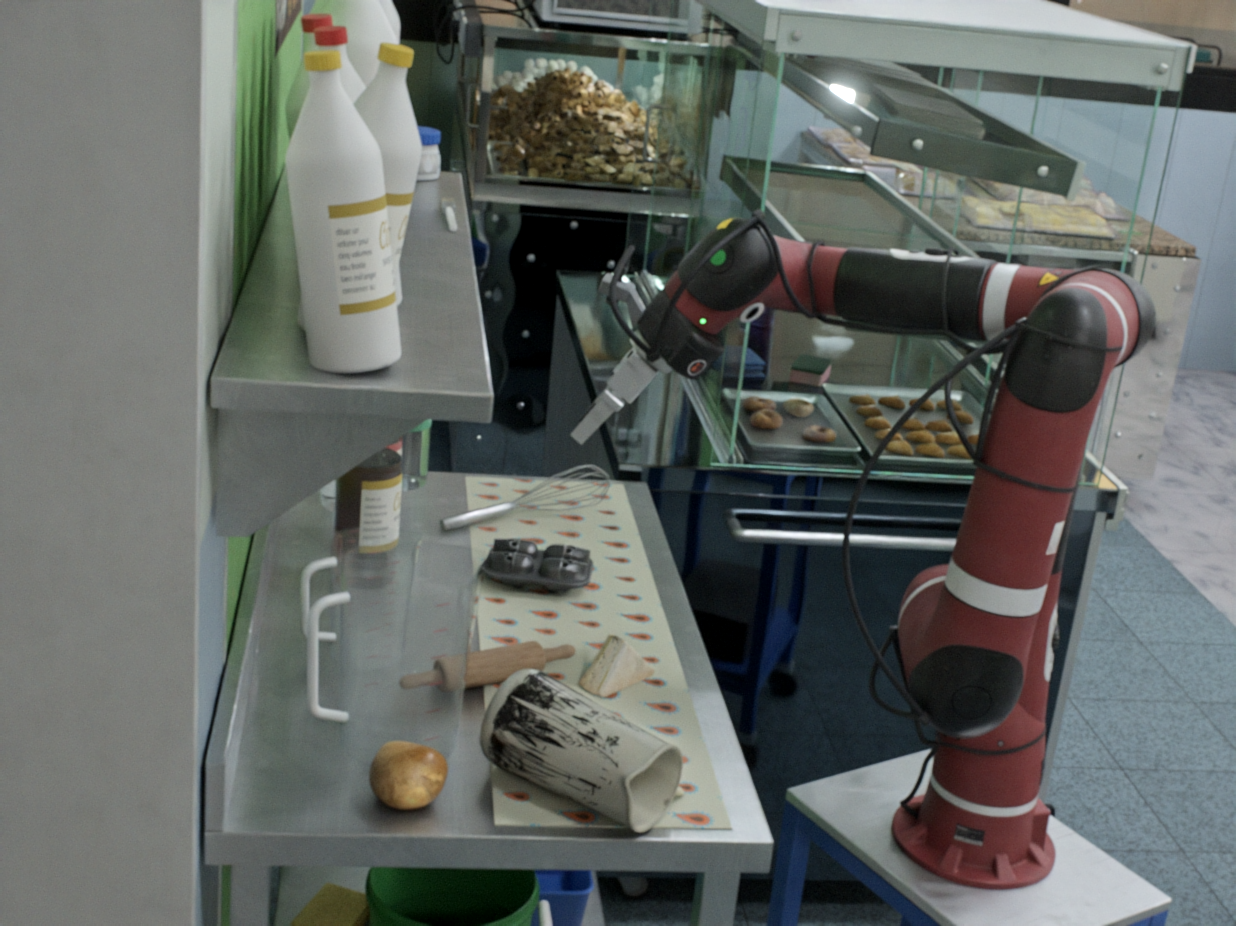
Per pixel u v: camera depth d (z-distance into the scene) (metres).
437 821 1.763
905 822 2.172
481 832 1.752
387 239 1.572
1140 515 5.406
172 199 1.425
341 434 1.652
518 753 1.798
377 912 2.356
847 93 3.026
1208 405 6.657
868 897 3.258
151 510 1.521
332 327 1.564
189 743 1.609
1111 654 4.404
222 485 1.655
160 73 1.387
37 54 1.370
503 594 2.293
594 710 1.798
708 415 2.996
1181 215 6.891
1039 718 2.069
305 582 1.996
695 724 2.009
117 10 1.365
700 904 1.841
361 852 1.733
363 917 2.675
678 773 1.807
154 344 1.467
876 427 3.056
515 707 1.805
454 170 5.137
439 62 6.308
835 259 2.006
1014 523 1.756
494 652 2.040
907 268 1.949
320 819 1.744
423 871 2.544
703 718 2.029
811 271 2.004
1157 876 3.432
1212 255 6.971
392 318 1.591
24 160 1.398
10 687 1.566
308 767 1.835
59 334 1.454
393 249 1.656
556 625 2.220
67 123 1.392
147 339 1.465
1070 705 4.106
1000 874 2.073
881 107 2.931
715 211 3.032
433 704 1.993
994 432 1.763
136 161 1.410
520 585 2.302
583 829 1.777
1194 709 4.155
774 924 2.298
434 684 2.006
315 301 1.562
